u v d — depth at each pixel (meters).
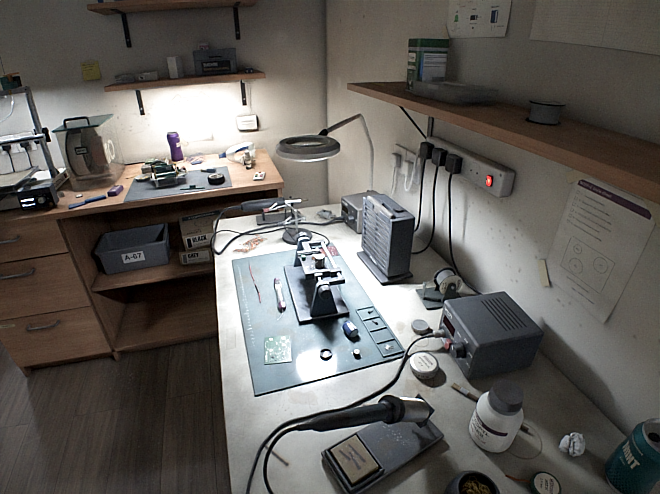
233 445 0.513
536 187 0.644
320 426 0.379
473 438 0.506
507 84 0.666
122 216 1.749
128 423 1.306
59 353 1.454
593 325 0.562
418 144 1.030
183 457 1.196
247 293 0.834
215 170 1.491
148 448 1.220
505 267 0.759
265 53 1.623
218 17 1.495
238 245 1.036
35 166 1.470
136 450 1.211
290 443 0.517
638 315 0.482
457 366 0.637
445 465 0.480
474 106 0.629
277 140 1.837
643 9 0.397
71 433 1.253
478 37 0.715
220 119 1.707
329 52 1.648
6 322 1.315
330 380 0.619
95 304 1.422
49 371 1.513
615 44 0.447
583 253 0.565
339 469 0.470
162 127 1.645
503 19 0.636
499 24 0.648
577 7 0.489
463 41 0.762
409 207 1.146
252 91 1.688
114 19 1.379
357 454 0.476
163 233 1.664
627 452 0.407
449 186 0.831
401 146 1.128
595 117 0.504
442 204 0.961
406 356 0.662
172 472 1.146
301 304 0.780
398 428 0.522
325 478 0.470
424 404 0.504
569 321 0.611
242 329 0.733
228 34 1.540
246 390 0.601
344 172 1.719
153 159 1.585
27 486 1.059
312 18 1.605
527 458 0.479
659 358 0.455
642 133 0.440
